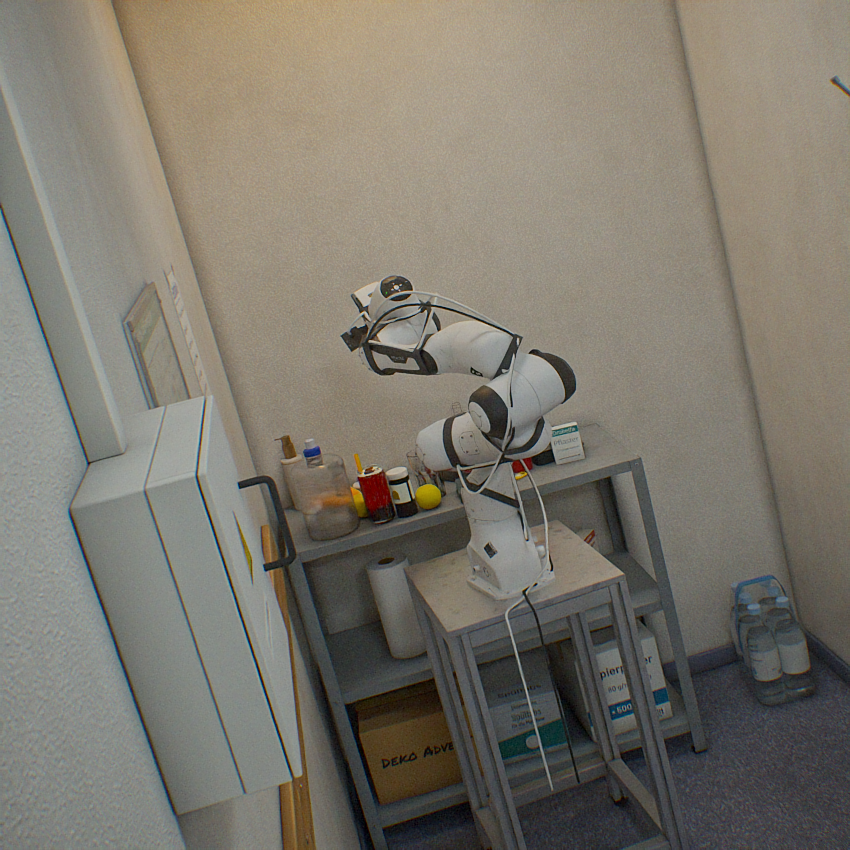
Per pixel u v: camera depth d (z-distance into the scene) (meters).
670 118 3.358
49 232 0.977
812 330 3.032
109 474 0.965
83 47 1.998
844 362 2.907
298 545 3.012
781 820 2.926
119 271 1.610
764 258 3.197
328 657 3.025
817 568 3.458
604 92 3.309
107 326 1.359
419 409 3.381
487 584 2.663
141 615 0.919
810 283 2.966
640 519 3.572
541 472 3.142
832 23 2.508
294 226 3.221
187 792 0.953
